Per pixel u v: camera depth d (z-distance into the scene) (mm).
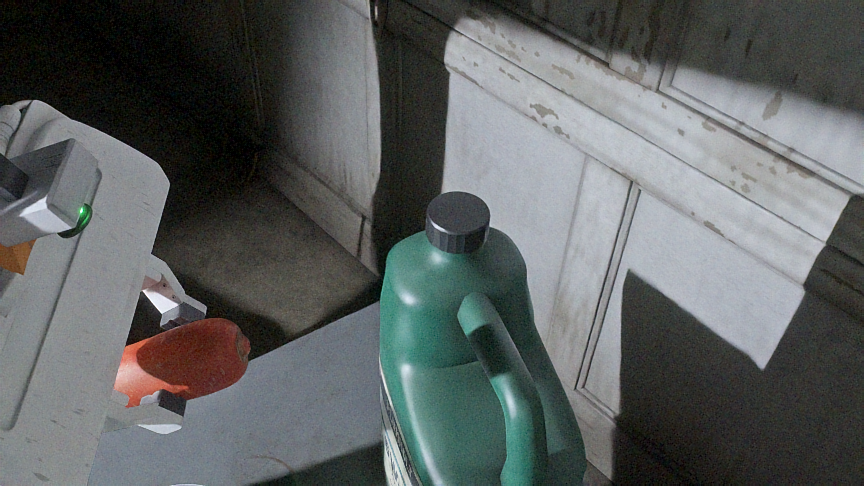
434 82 1278
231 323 422
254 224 1849
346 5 1353
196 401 792
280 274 1738
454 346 560
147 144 2048
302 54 1560
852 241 835
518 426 487
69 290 369
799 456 1053
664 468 1268
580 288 1219
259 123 1845
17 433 325
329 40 1460
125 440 758
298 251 1791
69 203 302
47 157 311
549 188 1185
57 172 302
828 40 770
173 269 1738
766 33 815
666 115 943
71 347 359
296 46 1563
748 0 813
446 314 549
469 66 1174
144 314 1644
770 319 983
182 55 2029
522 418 485
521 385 491
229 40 1780
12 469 316
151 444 756
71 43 2383
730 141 892
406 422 563
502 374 499
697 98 914
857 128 789
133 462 742
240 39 1707
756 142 876
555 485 533
